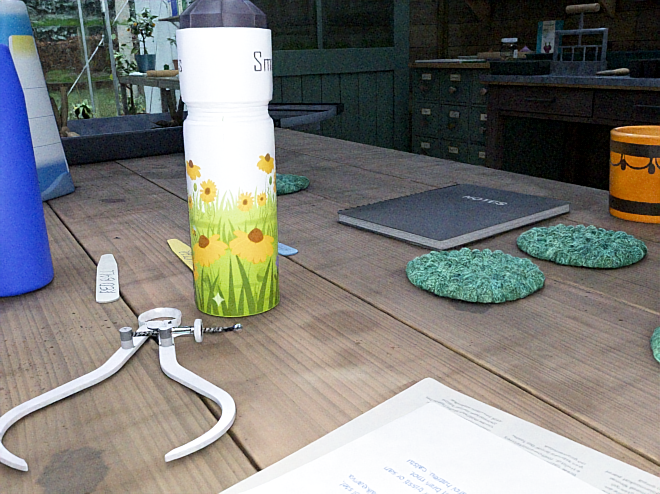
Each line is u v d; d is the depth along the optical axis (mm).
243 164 419
